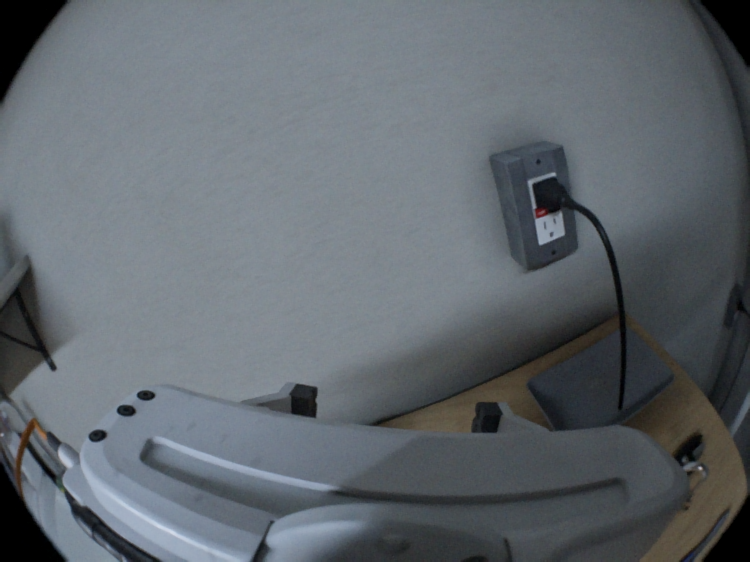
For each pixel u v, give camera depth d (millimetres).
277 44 261
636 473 77
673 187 388
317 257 357
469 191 352
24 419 317
